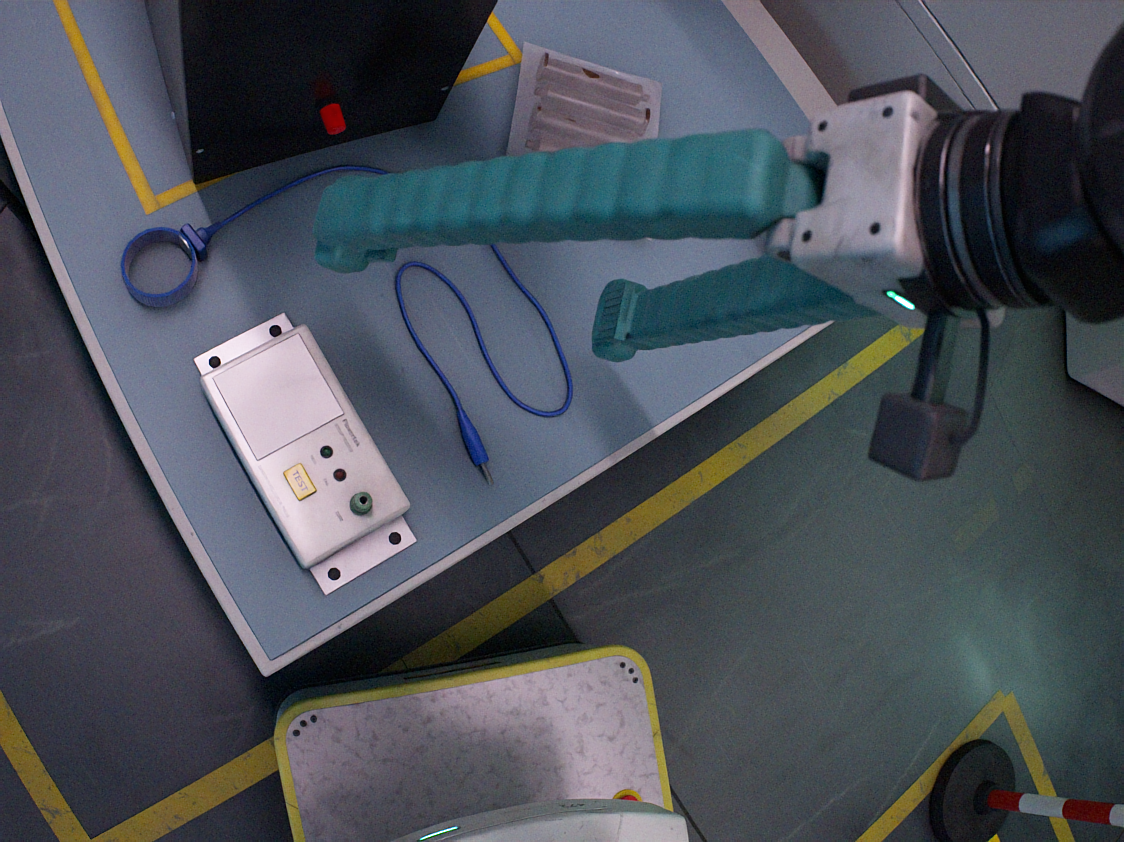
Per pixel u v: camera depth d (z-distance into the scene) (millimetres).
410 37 522
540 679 1095
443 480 616
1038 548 1774
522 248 679
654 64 769
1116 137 167
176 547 1258
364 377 617
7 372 1234
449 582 1373
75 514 1220
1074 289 207
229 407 550
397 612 1337
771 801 1438
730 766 1433
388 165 663
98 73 608
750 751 1450
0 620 1141
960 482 1739
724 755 1435
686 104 767
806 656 1528
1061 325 1981
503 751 1057
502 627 1379
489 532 619
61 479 1225
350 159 655
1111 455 1937
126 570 1225
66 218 576
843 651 1554
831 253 251
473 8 513
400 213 388
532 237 350
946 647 1630
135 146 605
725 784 1422
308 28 459
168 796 1157
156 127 613
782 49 832
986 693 1637
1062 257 194
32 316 1267
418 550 598
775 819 1431
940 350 253
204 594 1254
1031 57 681
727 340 715
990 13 693
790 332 737
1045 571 1767
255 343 597
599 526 1471
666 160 291
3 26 591
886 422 260
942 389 257
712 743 1434
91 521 1226
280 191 626
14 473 1202
